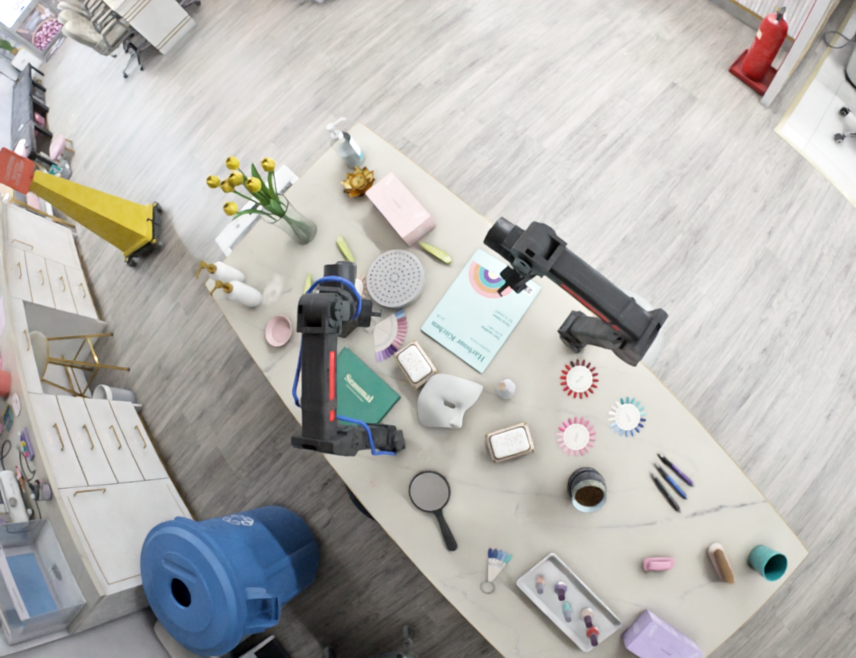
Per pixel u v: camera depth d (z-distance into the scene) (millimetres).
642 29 1960
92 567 1279
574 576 921
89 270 2866
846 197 1469
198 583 1241
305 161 2376
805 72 1618
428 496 1060
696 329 1638
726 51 1789
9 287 1882
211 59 2966
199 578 1244
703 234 1695
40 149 3900
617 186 1850
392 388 1151
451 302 1146
